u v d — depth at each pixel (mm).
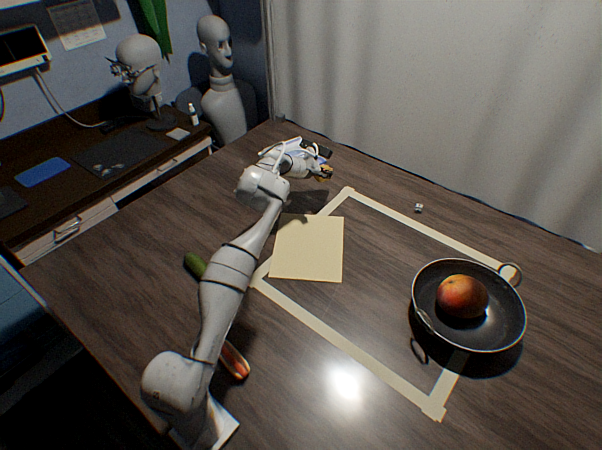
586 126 1099
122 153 1701
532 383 974
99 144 1753
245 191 785
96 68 1803
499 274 1110
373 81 1448
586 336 1063
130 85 1662
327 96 1644
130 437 1667
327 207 1444
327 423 912
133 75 1620
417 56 1293
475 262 1136
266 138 1785
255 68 2299
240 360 998
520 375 988
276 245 1306
